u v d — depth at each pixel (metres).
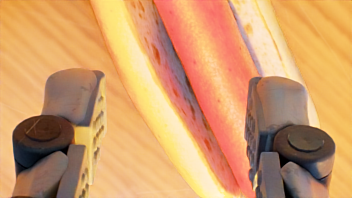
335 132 0.294
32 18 0.256
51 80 0.194
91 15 0.261
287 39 0.282
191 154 0.245
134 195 0.277
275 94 0.191
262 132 0.182
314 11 0.283
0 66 0.256
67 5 0.258
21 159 0.176
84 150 0.175
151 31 0.247
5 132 0.260
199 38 0.236
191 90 0.260
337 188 0.299
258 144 0.184
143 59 0.237
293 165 0.172
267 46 0.249
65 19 0.259
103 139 0.270
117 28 0.236
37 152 0.173
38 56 0.258
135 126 0.272
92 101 0.189
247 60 0.243
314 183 0.173
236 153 0.247
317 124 0.257
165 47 0.254
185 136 0.244
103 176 0.272
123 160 0.273
